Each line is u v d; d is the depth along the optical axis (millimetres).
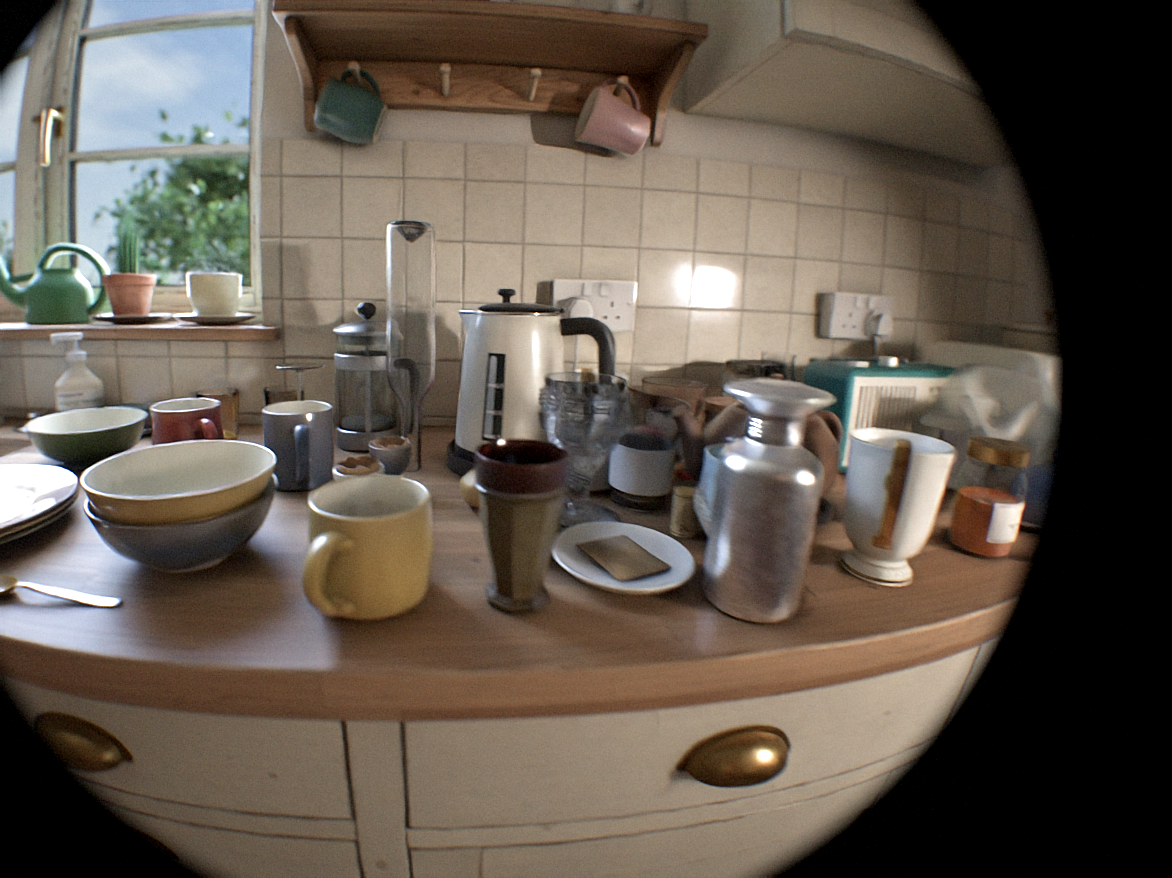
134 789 339
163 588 358
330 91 712
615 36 684
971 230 906
